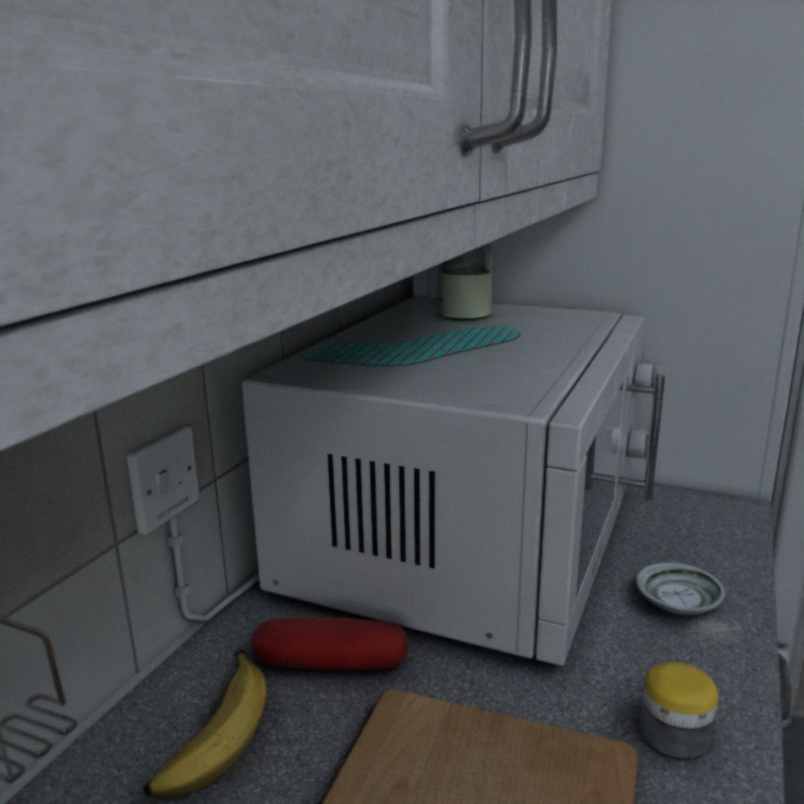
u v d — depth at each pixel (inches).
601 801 22.73
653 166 40.15
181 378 29.92
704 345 41.95
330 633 29.52
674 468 44.82
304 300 14.32
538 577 28.44
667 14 37.66
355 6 14.61
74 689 26.55
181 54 10.59
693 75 38.05
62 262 8.85
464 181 21.19
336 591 32.50
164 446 28.93
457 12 19.20
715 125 38.35
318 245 14.60
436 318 40.91
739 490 43.66
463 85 20.21
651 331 42.89
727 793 23.92
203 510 32.29
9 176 8.05
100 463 26.47
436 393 29.05
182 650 31.20
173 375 11.15
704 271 40.76
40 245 8.53
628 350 35.89
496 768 24.03
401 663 30.27
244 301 12.55
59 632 25.61
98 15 9.21
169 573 30.68
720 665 29.78
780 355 40.50
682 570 35.07
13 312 8.31
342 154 14.66
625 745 24.83
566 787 23.26
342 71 14.87
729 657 30.22
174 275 10.67
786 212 38.28
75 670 26.50
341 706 28.01
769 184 38.20
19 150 8.12
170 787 23.51
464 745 24.98
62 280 8.88
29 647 24.49
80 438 25.48
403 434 28.66
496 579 29.00
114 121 9.30
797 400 41.30
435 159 19.05
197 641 31.76
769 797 23.72
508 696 28.38
